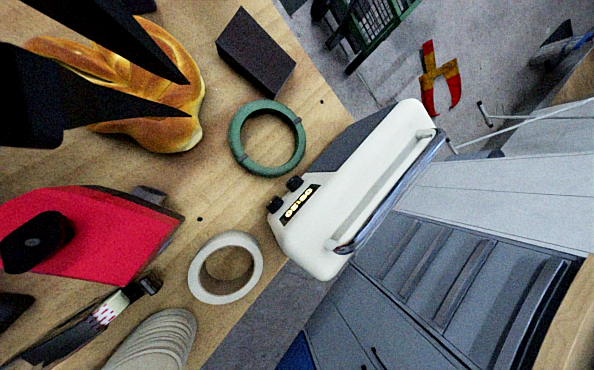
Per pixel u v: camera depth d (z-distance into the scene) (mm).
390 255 1169
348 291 1244
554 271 725
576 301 661
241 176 290
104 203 156
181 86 219
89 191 162
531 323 682
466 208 1112
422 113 211
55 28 218
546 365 618
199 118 264
